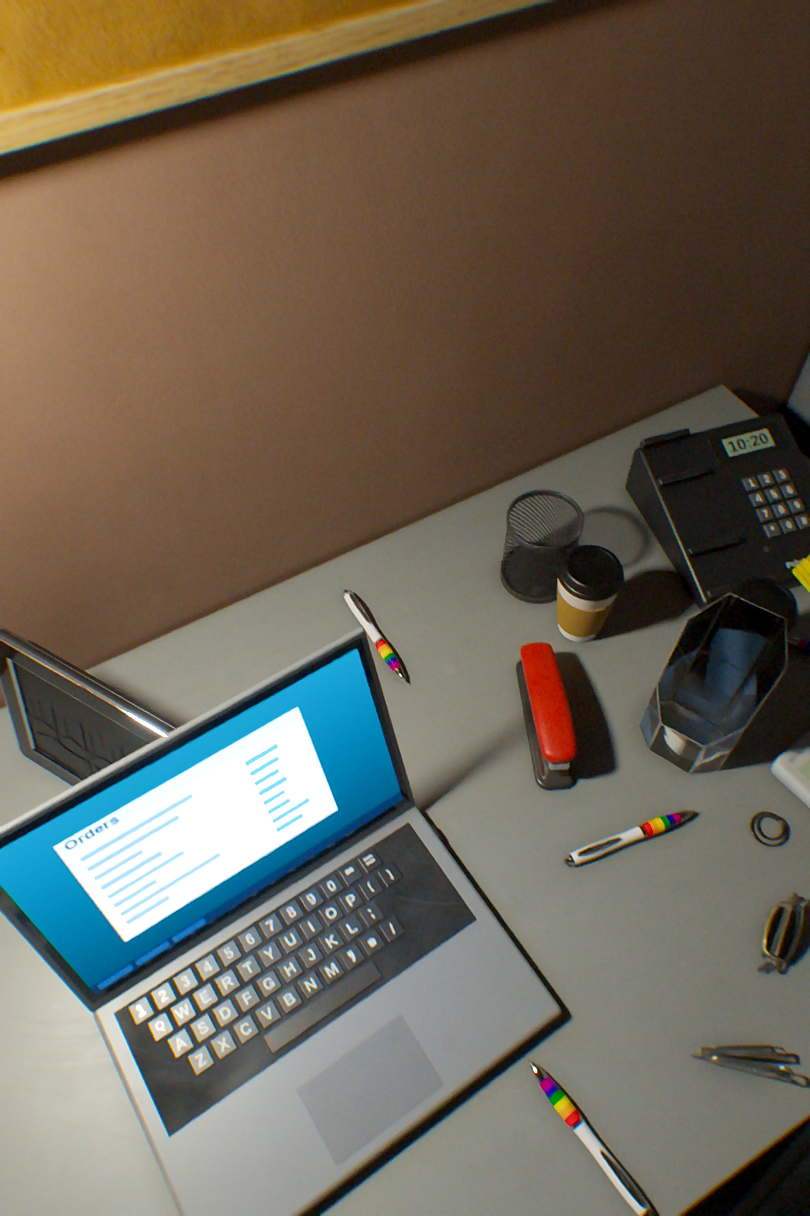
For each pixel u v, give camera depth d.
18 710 0.834
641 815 0.846
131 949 0.726
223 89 0.572
